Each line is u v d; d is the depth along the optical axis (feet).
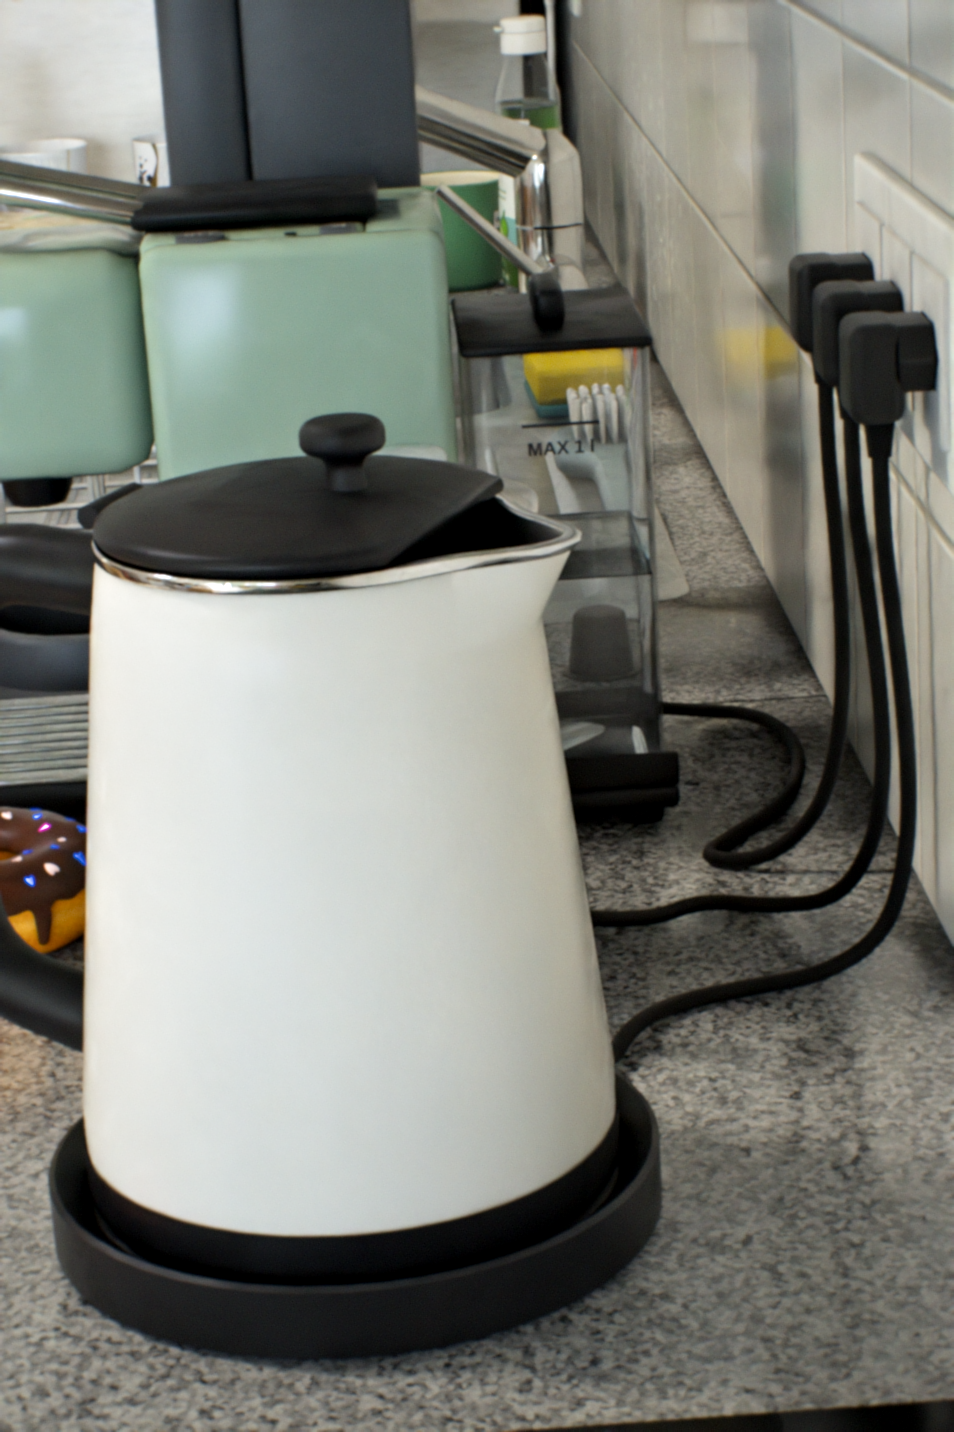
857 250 3.716
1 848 3.825
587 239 8.616
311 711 2.654
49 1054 3.439
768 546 5.061
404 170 4.339
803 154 4.340
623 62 7.283
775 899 3.700
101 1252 2.827
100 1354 2.790
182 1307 2.771
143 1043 2.785
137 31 9.052
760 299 4.946
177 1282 2.765
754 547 5.262
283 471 2.856
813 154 4.241
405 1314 2.737
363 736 2.664
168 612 2.677
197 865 2.708
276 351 3.812
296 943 2.696
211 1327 2.763
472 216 6.714
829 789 3.800
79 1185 2.989
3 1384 2.748
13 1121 3.276
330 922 2.691
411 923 2.705
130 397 3.866
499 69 9.128
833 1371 2.688
